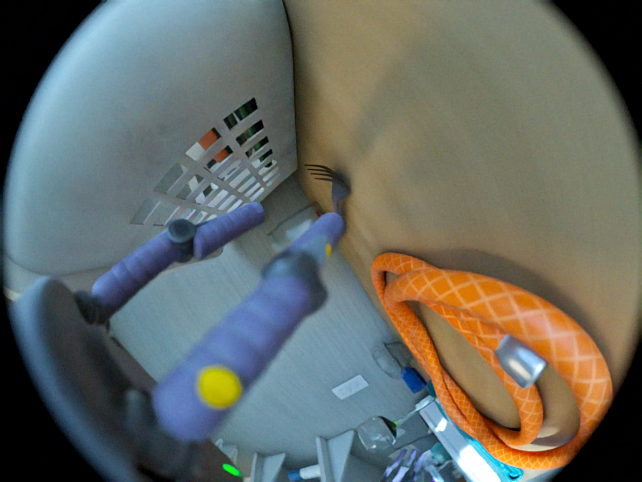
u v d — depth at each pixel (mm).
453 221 82
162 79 54
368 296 561
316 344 545
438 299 77
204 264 502
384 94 70
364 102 86
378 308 508
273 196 523
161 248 59
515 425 67
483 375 111
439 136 61
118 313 447
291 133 223
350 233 304
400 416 597
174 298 488
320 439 533
